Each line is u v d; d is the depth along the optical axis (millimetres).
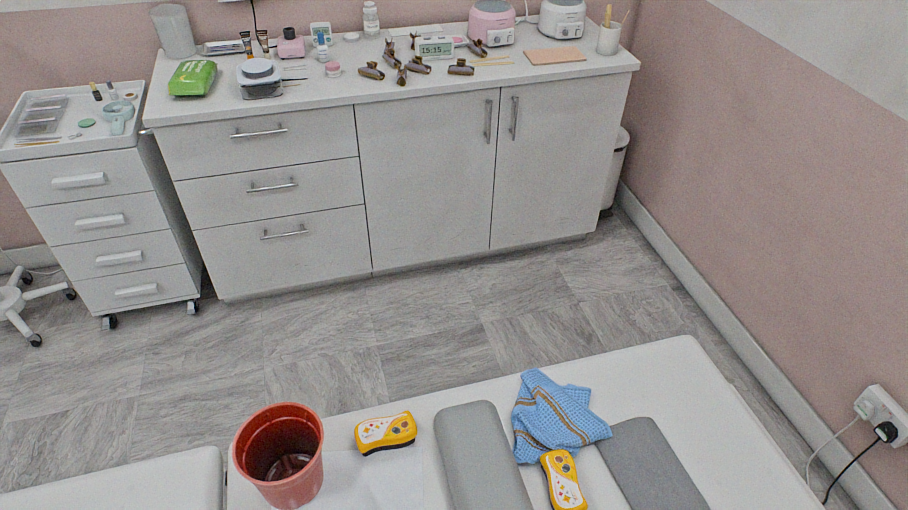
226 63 1942
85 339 2190
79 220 1877
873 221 1568
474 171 2149
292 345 2186
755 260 2029
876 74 1491
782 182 1851
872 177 1549
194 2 1971
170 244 2039
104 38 1968
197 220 1958
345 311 2317
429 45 1951
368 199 2098
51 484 1157
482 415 1199
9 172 1720
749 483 1181
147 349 2160
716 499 1155
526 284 2448
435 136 2000
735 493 1165
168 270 2110
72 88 1963
